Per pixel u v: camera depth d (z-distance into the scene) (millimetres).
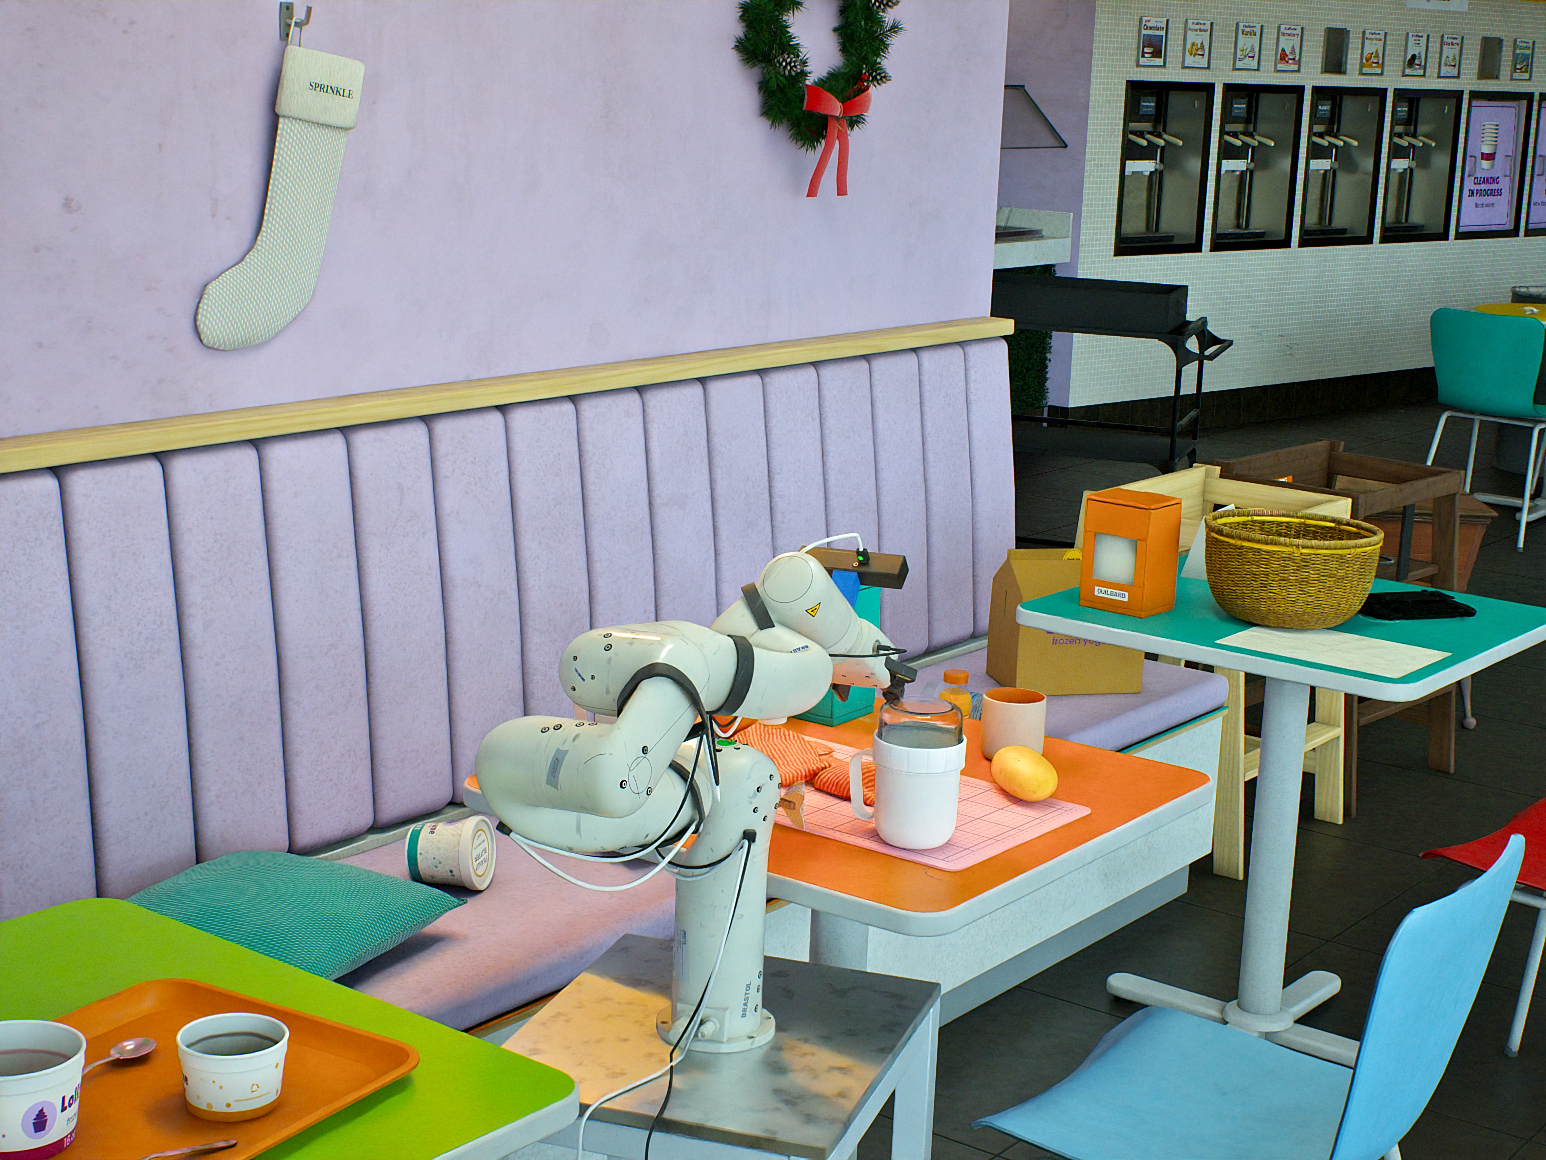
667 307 4101
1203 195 10496
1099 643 4488
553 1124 2023
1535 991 4387
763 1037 2528
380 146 3510
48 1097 1863
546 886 3379
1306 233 11225
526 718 2256
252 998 2163
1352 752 5322
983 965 4116
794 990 2678
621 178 3951
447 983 3023
